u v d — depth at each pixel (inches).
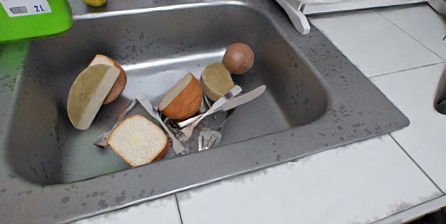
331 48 19.24
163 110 19.39
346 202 11.56
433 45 20.79
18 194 10.68
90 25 20.70
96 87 18.87
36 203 10.49
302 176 12.28
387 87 16.97
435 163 13.25
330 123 14.37
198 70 25.11
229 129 20.73
